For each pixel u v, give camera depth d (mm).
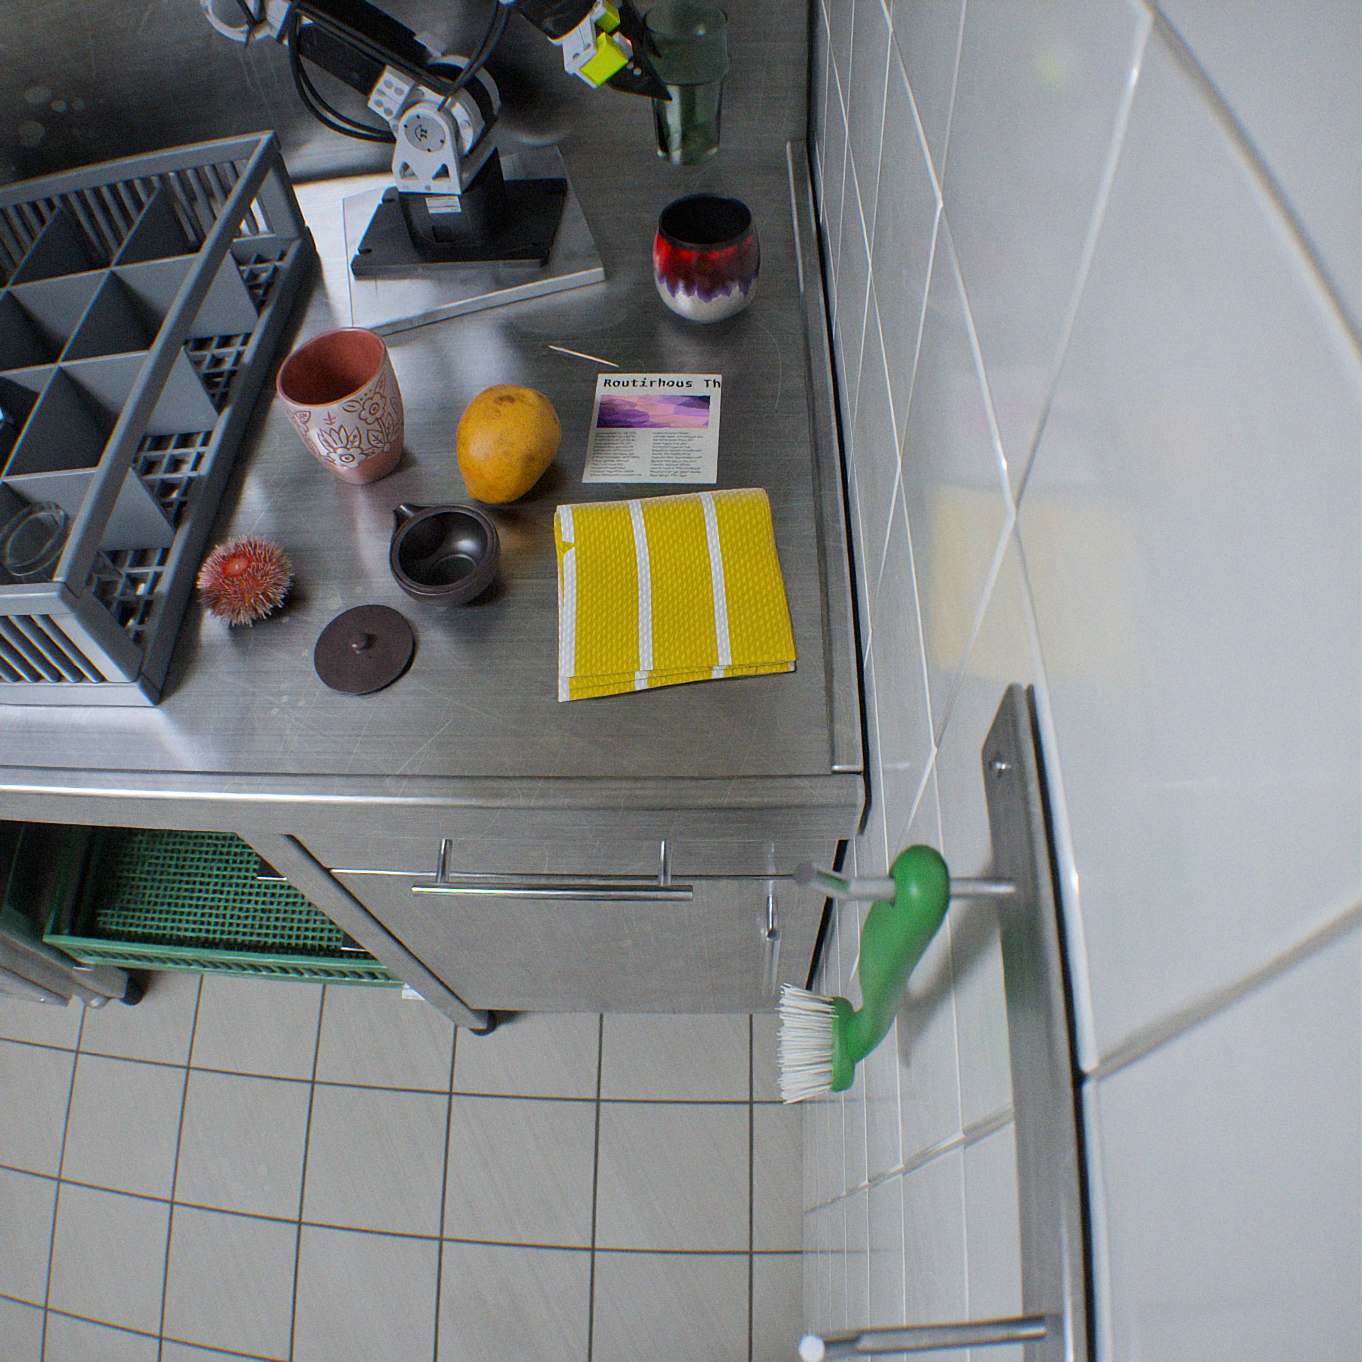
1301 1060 125
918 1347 203
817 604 703
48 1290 1206
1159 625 185
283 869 823
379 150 975
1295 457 131
